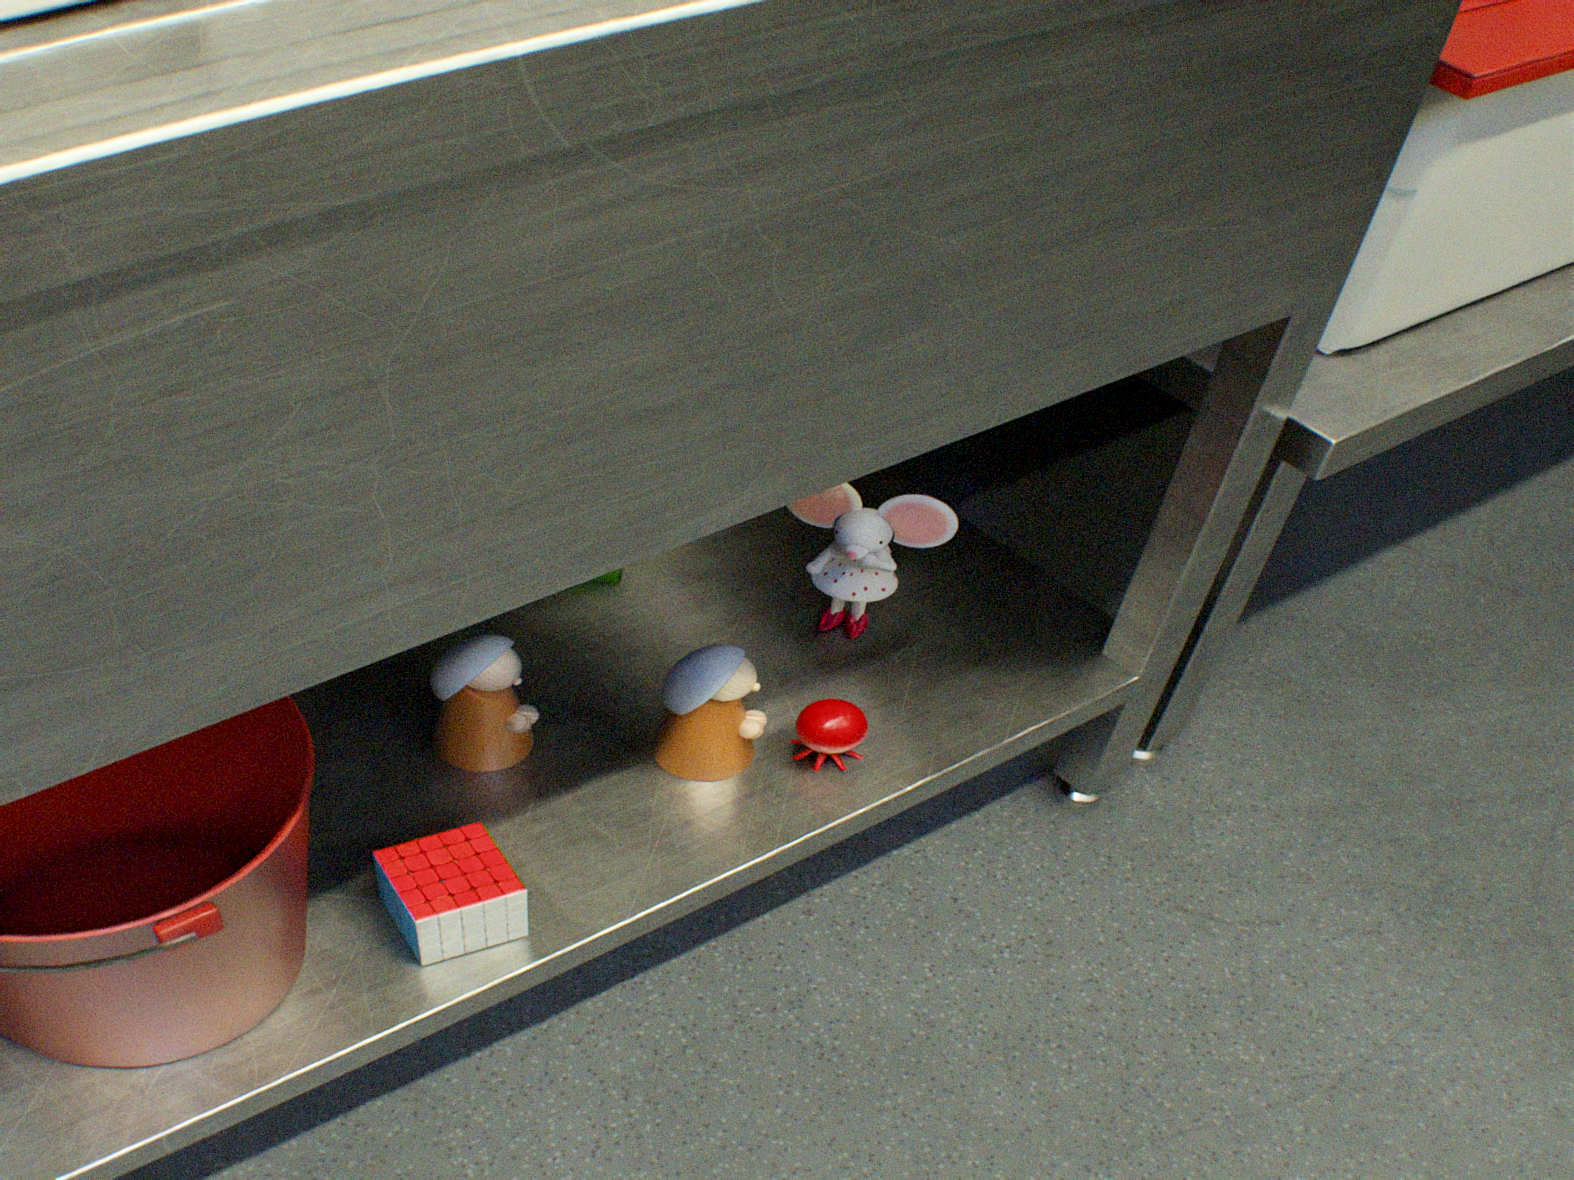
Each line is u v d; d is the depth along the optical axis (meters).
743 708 1.165
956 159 0.703
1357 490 1.751
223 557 0.637
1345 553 1.680
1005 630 1.306
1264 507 1.205
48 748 0.658
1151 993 1.303
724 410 0.741
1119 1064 1.257
